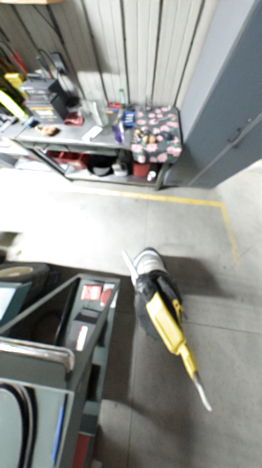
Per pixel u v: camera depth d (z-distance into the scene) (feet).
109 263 3.575
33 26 2.083
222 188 4.963
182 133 2.784
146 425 2.254
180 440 2.182
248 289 3.293
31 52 2.418
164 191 4.864
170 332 1.334
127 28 1.986
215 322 2.960
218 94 1.685
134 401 2.383
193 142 2.584
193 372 1.157
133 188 4.924
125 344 2.764
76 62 2.480
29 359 1.079
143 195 4.761
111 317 2.685
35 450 0.890
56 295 3.193
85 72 2.628
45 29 2.100
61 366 1.055
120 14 1.870
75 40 2.184
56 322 2.935
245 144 2.473
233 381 2.516
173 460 2.088
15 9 1.962
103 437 2.190
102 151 2.733
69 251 3.727
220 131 2.249
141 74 2.546
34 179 5.109
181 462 2.080
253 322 2.966
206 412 2.329
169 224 4.183
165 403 2.375
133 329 2.887
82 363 1.097
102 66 2.494
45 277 2.973
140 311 1.667
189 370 1.204
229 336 2.843
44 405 0.986
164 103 3.055
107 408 2.341
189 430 2.232
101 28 2.018
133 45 2.161
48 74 2.492
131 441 2.173
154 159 2.578
